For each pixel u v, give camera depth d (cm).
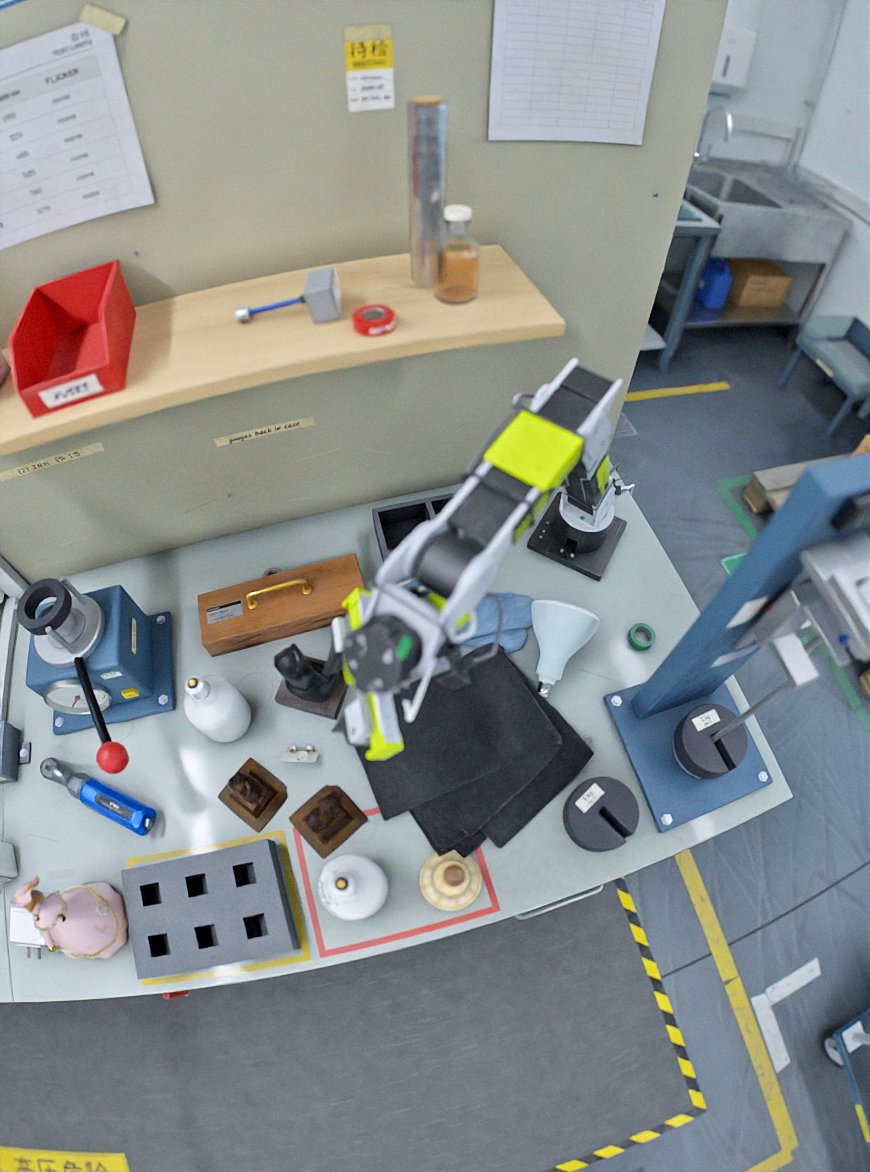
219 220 53.9
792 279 254.6
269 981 119.6
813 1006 111.7
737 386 255.7
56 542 85.1
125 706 78.0
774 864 135.6
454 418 90.9
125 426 72.3
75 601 72.4
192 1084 102.3
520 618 87.9
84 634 69.5
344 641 47.0
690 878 135.1
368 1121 100.5
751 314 262.6
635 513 102.1
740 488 215.6
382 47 42.9
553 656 80.5
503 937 127.7
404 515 97.4
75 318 54.6
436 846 69.2
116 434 72.8
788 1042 107.0
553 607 79.5
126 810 66.5
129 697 75.8
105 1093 97.3
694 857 138.3
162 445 77.3
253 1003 116.1
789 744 155.7
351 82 45.3
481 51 45.2
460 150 54.7
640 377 254.9
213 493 88.6
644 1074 106.1
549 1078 107.0
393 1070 108.3
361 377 78.9
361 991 119.5
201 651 85.2
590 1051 110.5
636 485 214.4
